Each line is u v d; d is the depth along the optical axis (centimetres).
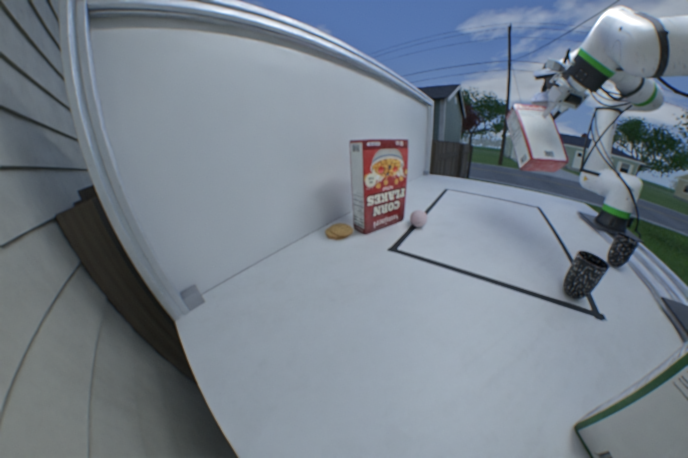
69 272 18.7
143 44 15.8
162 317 41.0
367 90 65.9
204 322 31.3
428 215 71.3
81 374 12.2
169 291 29.3
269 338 28.9
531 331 23.8
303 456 14.3
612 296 23.5
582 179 58.3
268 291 39.3
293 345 27.7
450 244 51.3
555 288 30.5
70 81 9.1
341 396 20.6
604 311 21.5
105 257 27.9
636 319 16.7
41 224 14.3
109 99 15.7
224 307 35.0
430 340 26.6
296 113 45.9
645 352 11.3
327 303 35.7
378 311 33.1
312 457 14.2
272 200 48.5
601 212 50.1
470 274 39.1
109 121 17.0
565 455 8.2
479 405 16.8
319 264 47.3
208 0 17.6
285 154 47.5
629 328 16.2
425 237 55.9
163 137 24.9
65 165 23.6
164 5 13.4
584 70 18.6
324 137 56.4
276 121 42.2
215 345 27.0
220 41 25.1
